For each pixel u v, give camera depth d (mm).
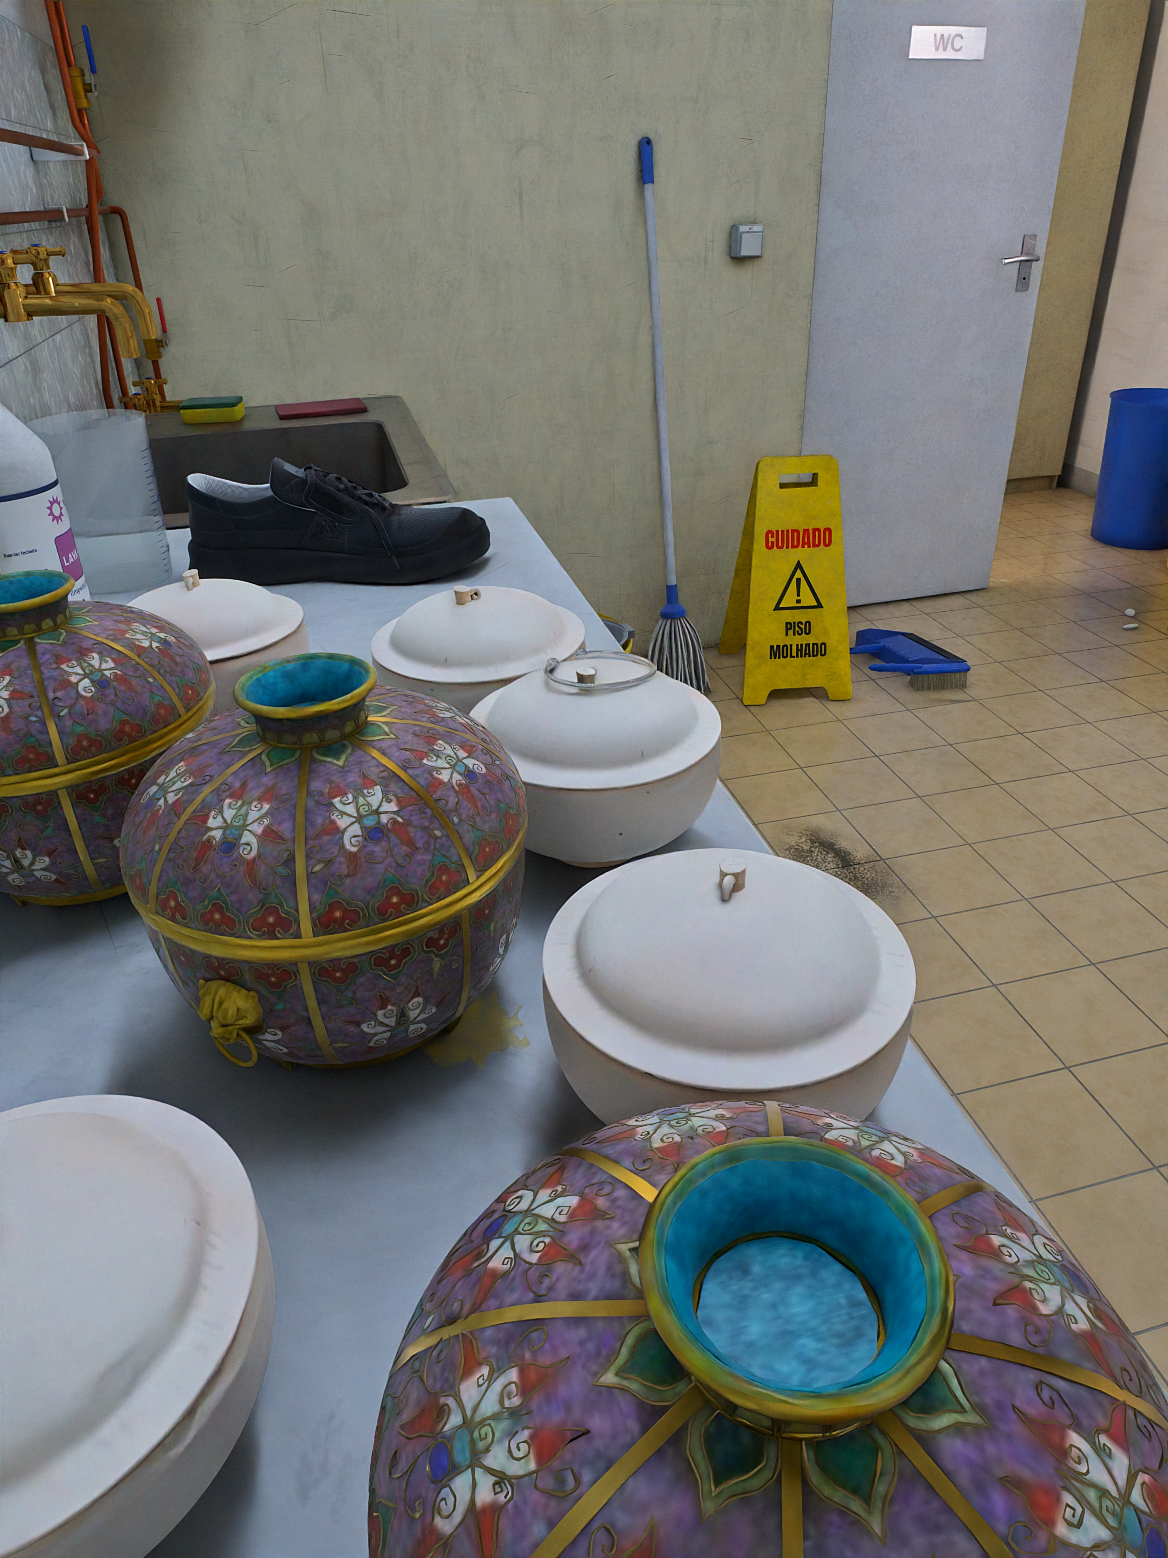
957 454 3185
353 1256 368
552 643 641
